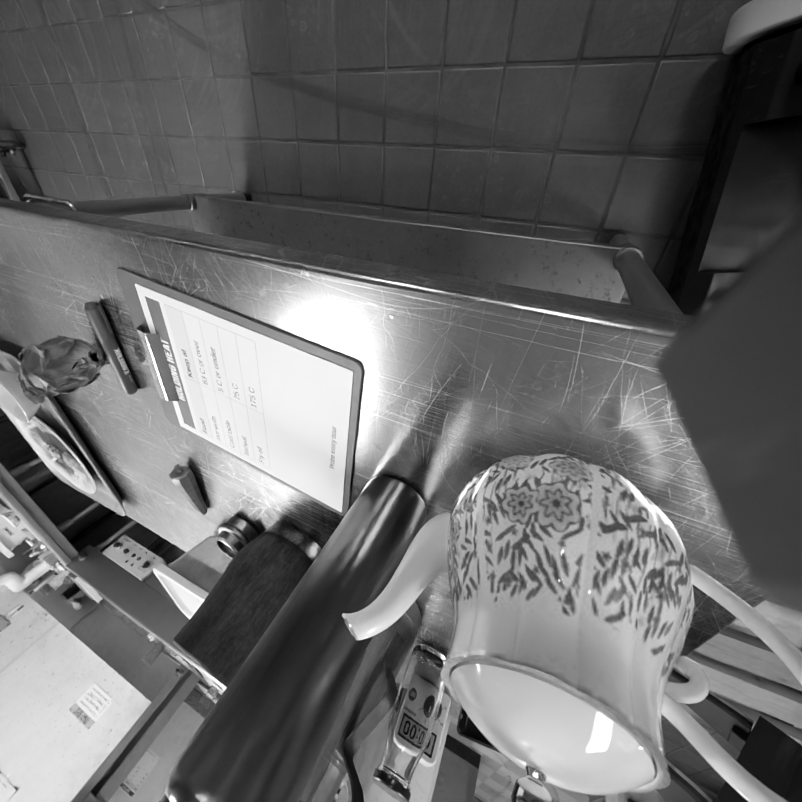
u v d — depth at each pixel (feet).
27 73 4.805
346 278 0.832
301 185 3.876
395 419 0.998
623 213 2.786
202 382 1.329
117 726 6.695
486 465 0.936
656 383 0.651
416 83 2.949
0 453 7.823
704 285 2.279
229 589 1.376
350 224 2.972
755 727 0.876
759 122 1.872
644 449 0.725
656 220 2.721
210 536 2.289
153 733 6.839
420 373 0.877
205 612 1.328
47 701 6.944
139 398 1.686
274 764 0.594
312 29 3.081
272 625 0.785
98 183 5.299
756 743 0.845
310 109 3.426
